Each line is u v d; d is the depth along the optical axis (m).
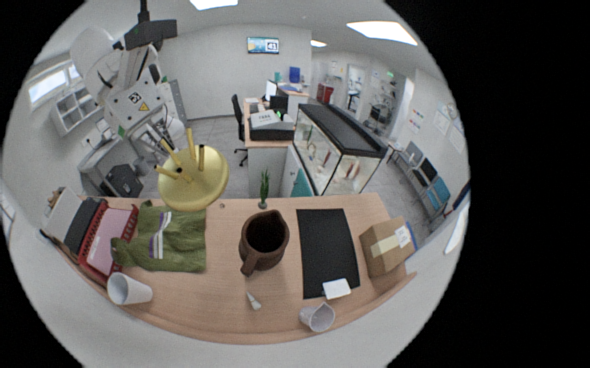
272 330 0.237
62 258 0.263
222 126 3.168
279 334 0.210
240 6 0.922
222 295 0.326
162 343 0.131
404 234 0.235
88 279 0.263
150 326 0.195
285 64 2.404
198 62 2.467
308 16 0.926
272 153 1.154
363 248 0.334
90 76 0.082
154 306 0.287
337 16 0.566
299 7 0.714
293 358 0.097
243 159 2.049
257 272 0.368
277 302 0.296
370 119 2.902
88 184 1.196
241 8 0.992
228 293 0.330
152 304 0.291
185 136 3.016
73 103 0.638
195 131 3.139
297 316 0.254
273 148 1.116
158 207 0.547
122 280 0.265
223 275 0.370
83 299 0.121
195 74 2.703
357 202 0.480
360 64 1.974
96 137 1.274
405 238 0.223
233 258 0.406
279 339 0.184
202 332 0.225
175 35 0.078
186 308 0.295
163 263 0.385
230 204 0.551
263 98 2.128
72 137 0.852
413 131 1.072
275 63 2.423
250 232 0.377
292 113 1.369
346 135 0.474
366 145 0.420
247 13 1.186
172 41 1.947
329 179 0.546
